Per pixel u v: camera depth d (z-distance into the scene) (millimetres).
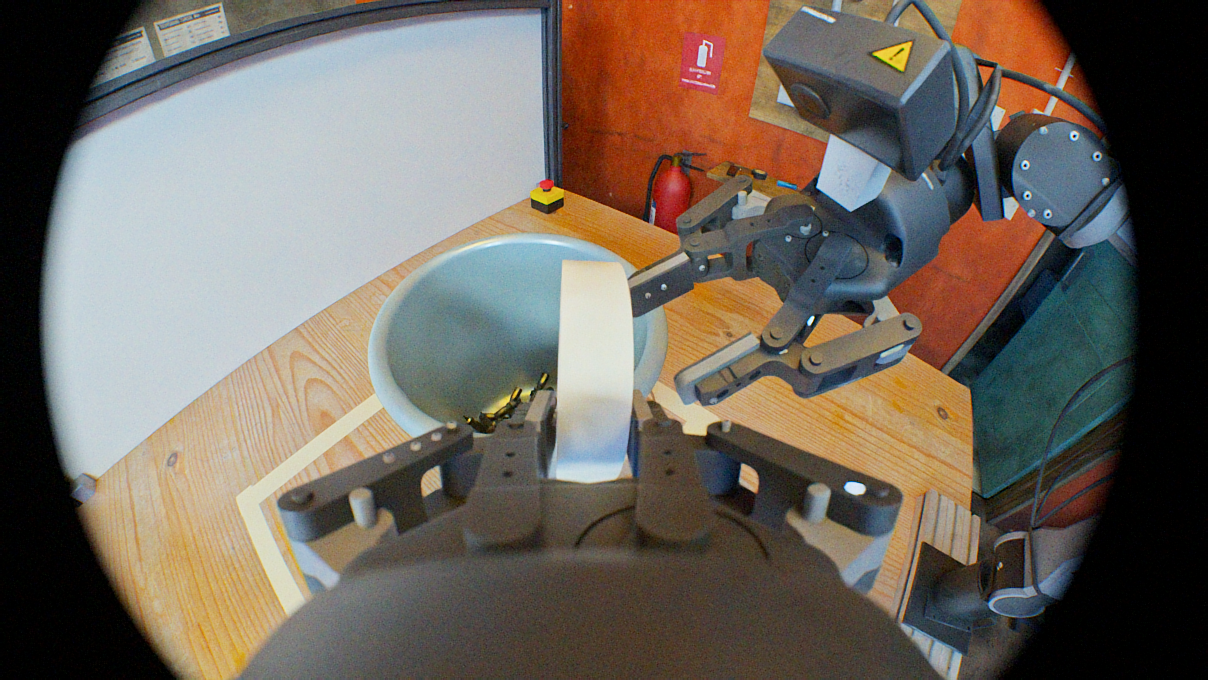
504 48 758
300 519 54
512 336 527
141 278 366
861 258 148
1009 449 1092
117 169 277
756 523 59
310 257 647
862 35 86
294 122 497
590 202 1078
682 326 718
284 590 327
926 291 950
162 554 300
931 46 68
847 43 90
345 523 62
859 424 551
